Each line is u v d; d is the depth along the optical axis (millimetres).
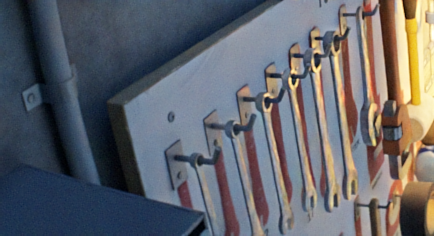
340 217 859
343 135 761
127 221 307
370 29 937
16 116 361
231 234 570
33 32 367
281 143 667
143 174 441
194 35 561
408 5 1012
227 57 552
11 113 357
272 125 644
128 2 469
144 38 491
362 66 826
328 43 715
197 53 508
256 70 605
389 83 934
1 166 347
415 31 1034
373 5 944
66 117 385
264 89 623
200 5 567
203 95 517
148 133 446
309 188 667
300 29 698
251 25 590
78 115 393
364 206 917
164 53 518
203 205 522
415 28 1032
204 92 518
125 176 443
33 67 375
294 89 632
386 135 936
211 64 527
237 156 527
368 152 965
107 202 324
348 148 777
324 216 800
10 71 356
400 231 1082
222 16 605
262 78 618
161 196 463
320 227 788
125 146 431
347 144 773
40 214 310
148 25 495
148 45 496
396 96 940
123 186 470
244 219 594
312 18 728
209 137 526
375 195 1015
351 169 787
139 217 311
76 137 392
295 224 712
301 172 656
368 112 836
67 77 381
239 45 571
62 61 377
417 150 1194
